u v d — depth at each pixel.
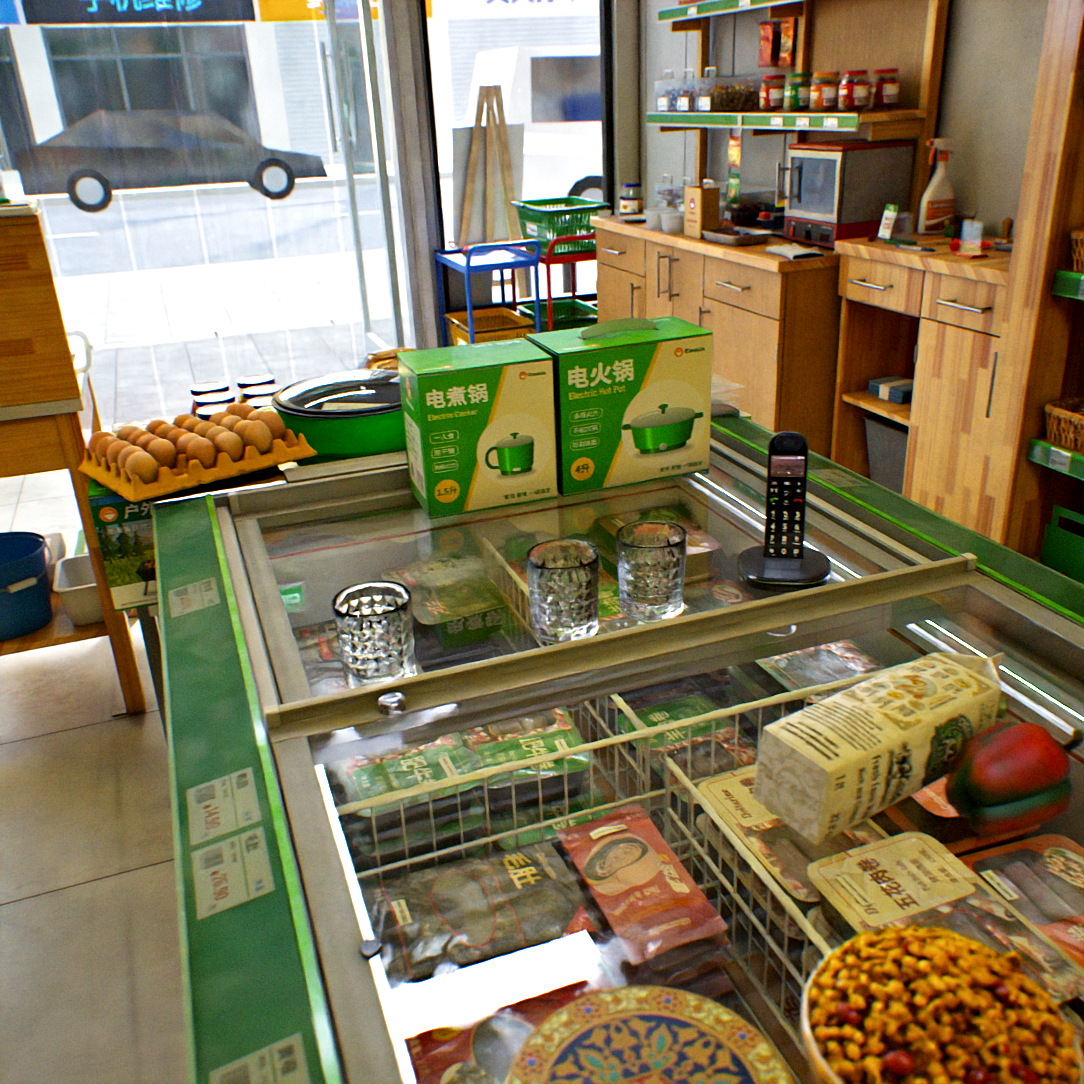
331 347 6.304
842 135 3.654
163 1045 1.687
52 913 1.974
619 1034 0.581
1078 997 0.900
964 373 2.809
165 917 1.948
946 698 0.848
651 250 4.061
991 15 3.000
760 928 0.997
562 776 1.226
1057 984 0.852
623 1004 0.600
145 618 2.083
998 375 2.536
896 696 0.843
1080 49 2.180
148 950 1.875
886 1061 0.531
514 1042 0.937
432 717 1.014
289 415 1.747
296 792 0.895
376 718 0.994
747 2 3.677
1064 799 0.794
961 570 1.225
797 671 1.308
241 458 1.637
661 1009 0.596
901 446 3.227
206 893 0.797
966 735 0.855
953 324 2.817
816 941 0.895
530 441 1.532
